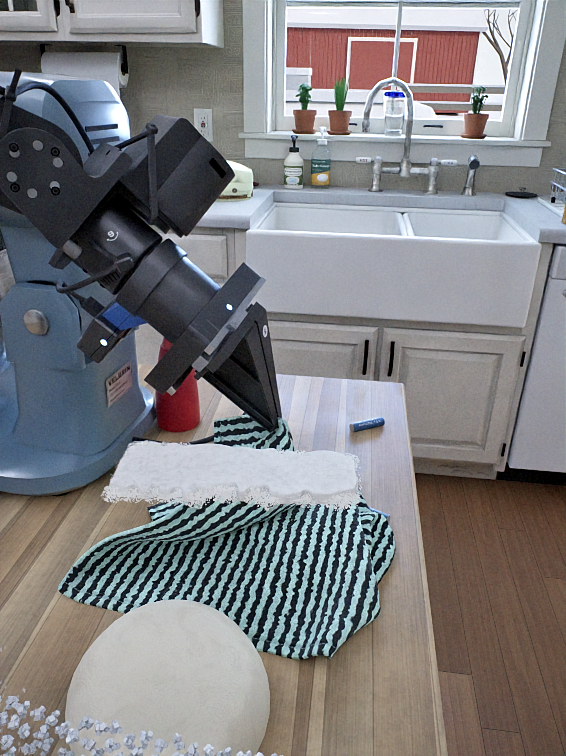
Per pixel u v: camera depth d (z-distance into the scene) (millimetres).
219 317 412
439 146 2157
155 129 380
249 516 487
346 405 743
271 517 506
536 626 1549
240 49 2117
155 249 414
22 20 1869
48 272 517
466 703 1352
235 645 346
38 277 522
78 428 566
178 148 399
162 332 434
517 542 1836
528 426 1911
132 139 396
